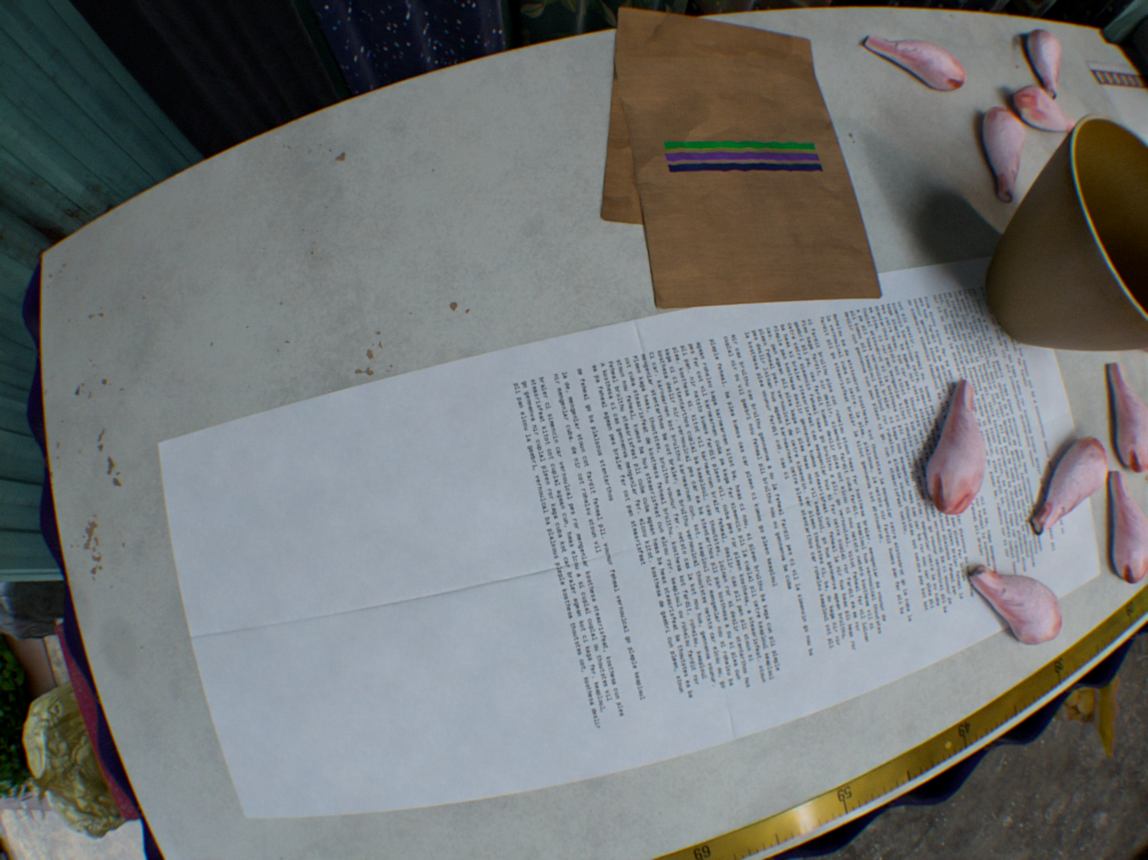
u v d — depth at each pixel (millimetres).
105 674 356
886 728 356
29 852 1007
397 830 346
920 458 382
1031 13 672
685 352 390
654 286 395
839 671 361
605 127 416
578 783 352
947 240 407
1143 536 341
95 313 395
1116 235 321
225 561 369
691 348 391
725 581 370
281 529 372
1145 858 1005
